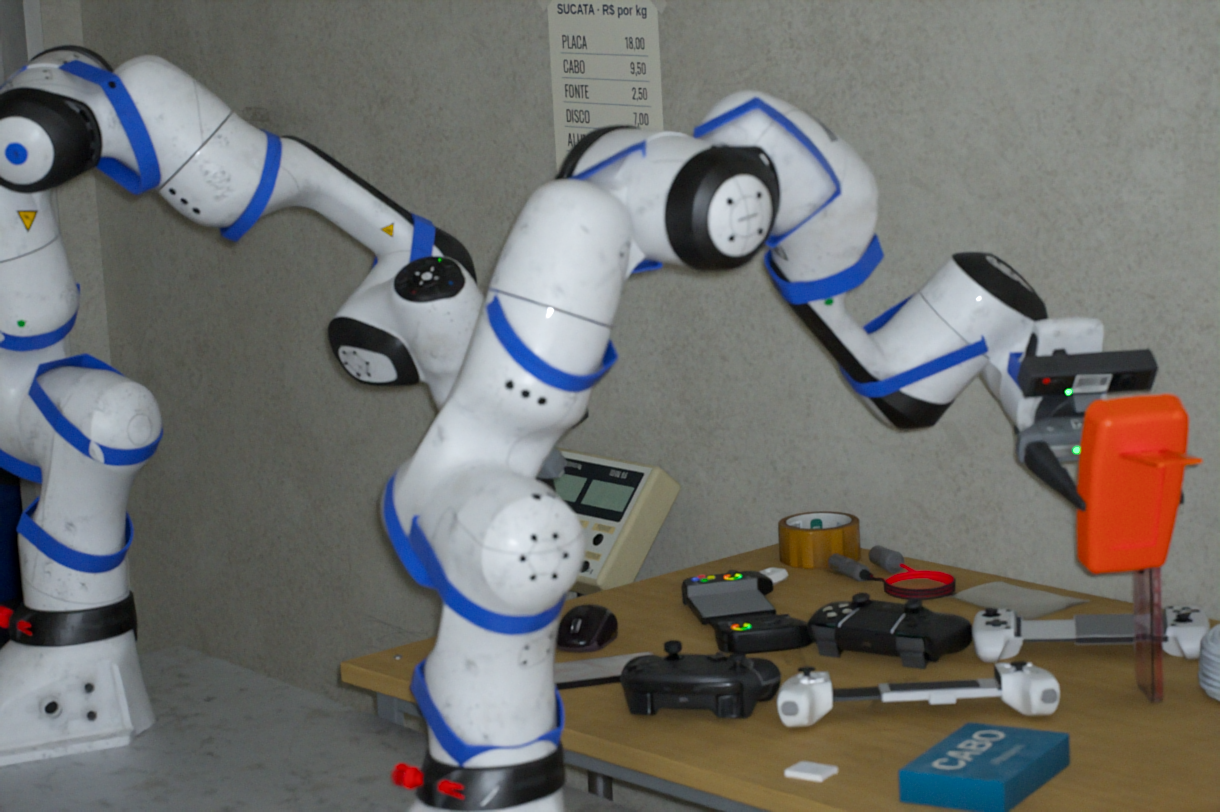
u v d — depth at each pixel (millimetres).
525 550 2423
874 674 3034
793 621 3146
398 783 2559
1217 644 2883
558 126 3863
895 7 3383
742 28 3576
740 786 2728
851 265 2702
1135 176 3163
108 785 2989
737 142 2589
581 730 2902
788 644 3133
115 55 4643
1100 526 2639
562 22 3823
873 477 3536
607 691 3027
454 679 2517
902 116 3403
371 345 2983
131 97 2933
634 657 3114
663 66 3694
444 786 2522
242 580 4619
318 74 4245
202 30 4449
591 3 3774
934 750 2684
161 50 4542
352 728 3135
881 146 3436
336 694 4475
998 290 2797
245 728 3155
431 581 2540
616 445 3884
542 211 2505
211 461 4629
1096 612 3216
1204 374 3137
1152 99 3128
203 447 4640
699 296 3714
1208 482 3157
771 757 2788
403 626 4314
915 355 2813
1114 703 2893
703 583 3325
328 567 4434
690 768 2778
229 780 2984
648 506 3704
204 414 4621
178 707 3244
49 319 3045
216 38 4424
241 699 3262
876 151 3443
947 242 3383
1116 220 3192
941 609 3263
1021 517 3368
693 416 3761
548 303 2488
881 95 3422
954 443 3427
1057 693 2836
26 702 3095
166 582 4791
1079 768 2707
